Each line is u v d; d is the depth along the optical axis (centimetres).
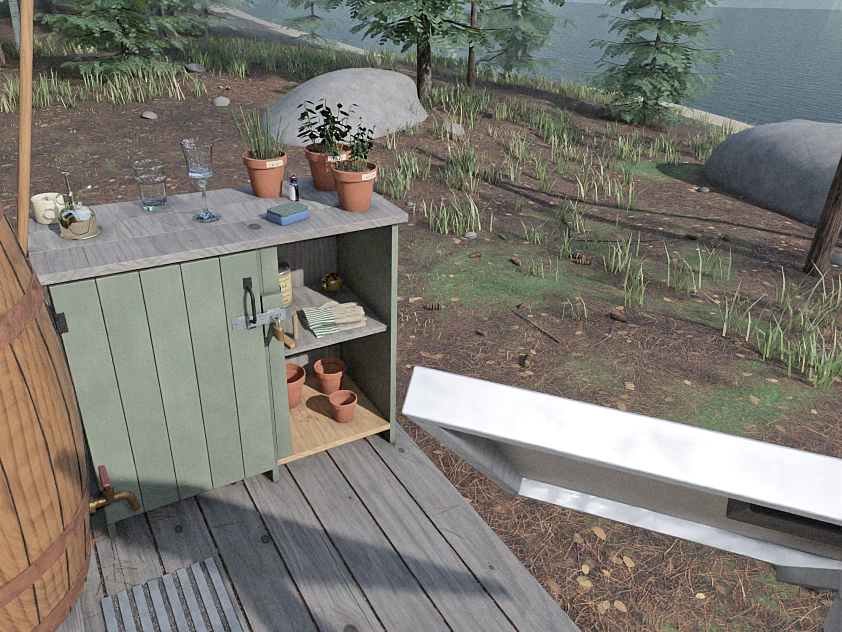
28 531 113.5
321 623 170.4
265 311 183.4
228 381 186.9
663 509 94.1
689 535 99.9
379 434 235.1
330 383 236.8
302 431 222.5
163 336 172.1
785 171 507.6
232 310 178.4
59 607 127.8
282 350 193.9
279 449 208.6
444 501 208.0
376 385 230.2
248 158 194.2
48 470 115.1
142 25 722.9
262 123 613.1
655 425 43.5
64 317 158.1
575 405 44.9
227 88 708.5
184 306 171.4
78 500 127.2
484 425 45.8
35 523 114.5
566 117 746.2
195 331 175.8
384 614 173.1
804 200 494.2
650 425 43.5
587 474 78.2
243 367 187.4
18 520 110.8
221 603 174.1
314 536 194.6
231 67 766.4
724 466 41.9
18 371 106.6
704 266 382.2
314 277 234.4
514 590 180.5
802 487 40.7
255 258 175.4
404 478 216.3
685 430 43.0
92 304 160.1
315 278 234.8
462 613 174.0
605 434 44.0
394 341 213.0
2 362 103.5
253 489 210.4
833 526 49.8
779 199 511.0
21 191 155.4
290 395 229.1
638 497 87.6
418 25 706.2
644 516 101.9
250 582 180.5
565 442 44.3
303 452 213.8
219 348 181.2
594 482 84.6
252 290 178.8
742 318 311.3
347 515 202.0
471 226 422.6
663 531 100.7
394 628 169.8
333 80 601.7
